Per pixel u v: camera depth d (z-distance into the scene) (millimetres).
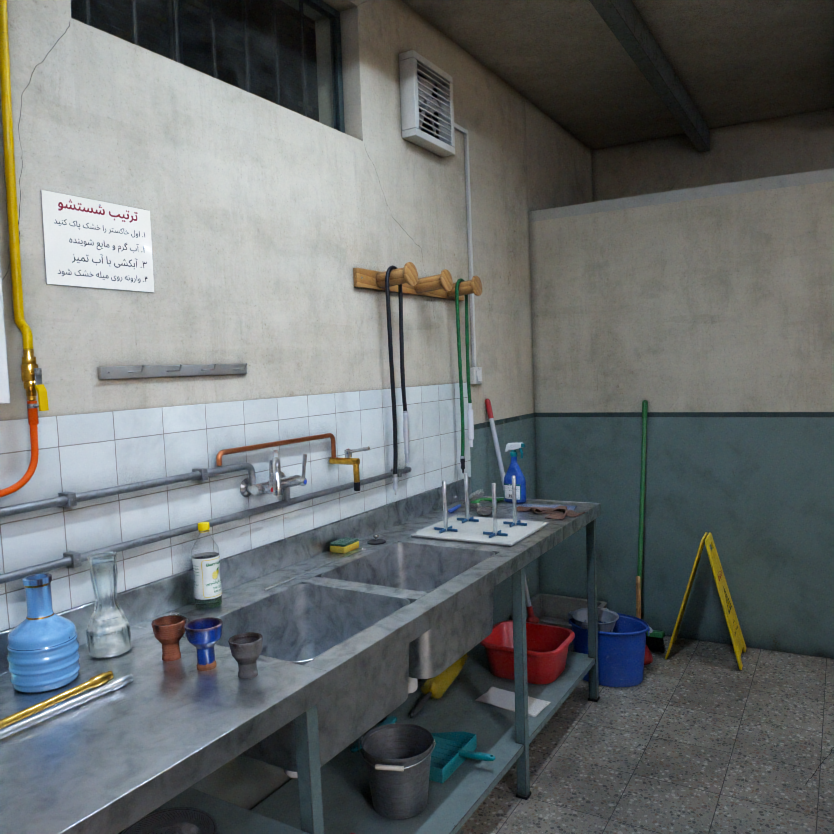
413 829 2013
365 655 1593
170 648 1565
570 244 3989
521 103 4007
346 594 2048
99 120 1726
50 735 1244
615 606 4020
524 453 4041
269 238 2250
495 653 2978
